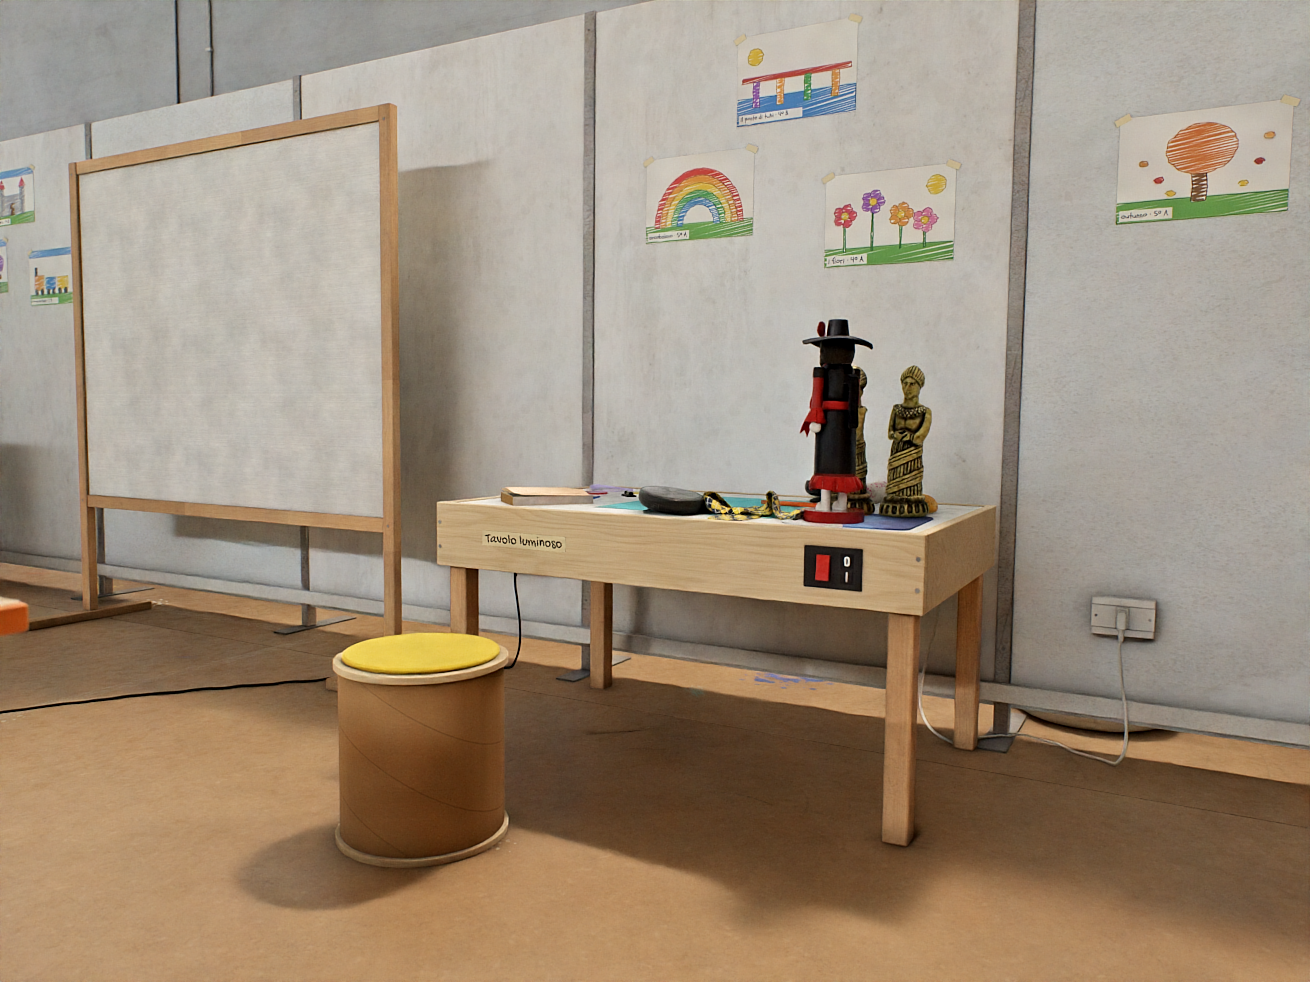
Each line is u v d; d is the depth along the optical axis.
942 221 2.178
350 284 2.663
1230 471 1.944
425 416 2.924
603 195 2.587
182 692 2.463
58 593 3.772
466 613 2.036
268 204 2.794
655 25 2.485
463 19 4.305
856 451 1.848
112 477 3.217
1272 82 1.872
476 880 1.490
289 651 2.900
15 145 3.832
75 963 1.256
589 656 2.690
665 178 2.496
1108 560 2.060
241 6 4.958
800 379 2.359
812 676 2.390
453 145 2.813
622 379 2.594
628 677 2.653
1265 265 1.896
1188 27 1.932
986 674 2.193
